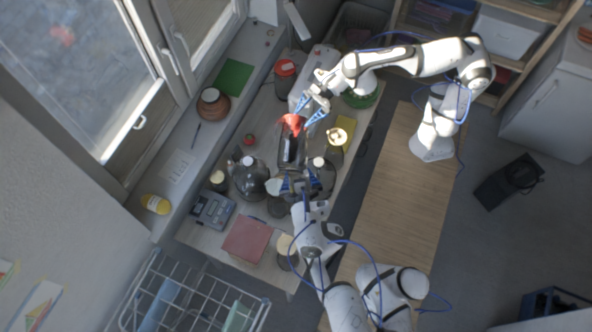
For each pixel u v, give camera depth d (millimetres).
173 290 1667
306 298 2485
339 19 3166
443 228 2664
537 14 2239
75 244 1257
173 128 1913
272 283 1790
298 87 1887
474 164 2855
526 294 2441
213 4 1834
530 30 2363
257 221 1700
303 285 2518
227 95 1939
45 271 1173
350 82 1539
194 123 1923
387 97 3093
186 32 1717
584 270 2545
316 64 1935
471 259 2578
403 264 1851
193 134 1899
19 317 1139
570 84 2276
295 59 2275
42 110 1147
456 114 1666
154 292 1967
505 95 2792
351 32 3284
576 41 2223
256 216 1919
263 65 2072
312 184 1509
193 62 1877
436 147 2001
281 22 2198
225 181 1952
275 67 2005
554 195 2755
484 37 2552
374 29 3282
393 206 1967
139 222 1577
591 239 2627
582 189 2772
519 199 2745
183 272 2236
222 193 1968
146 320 1563
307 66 1937
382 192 1998
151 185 1792
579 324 1527
